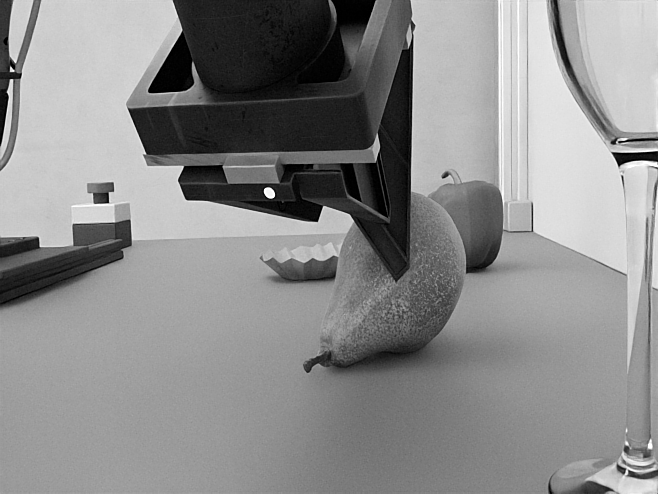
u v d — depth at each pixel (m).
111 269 0.861
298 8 0.250
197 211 2.285
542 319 0.507
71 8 2.256
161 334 0.509
